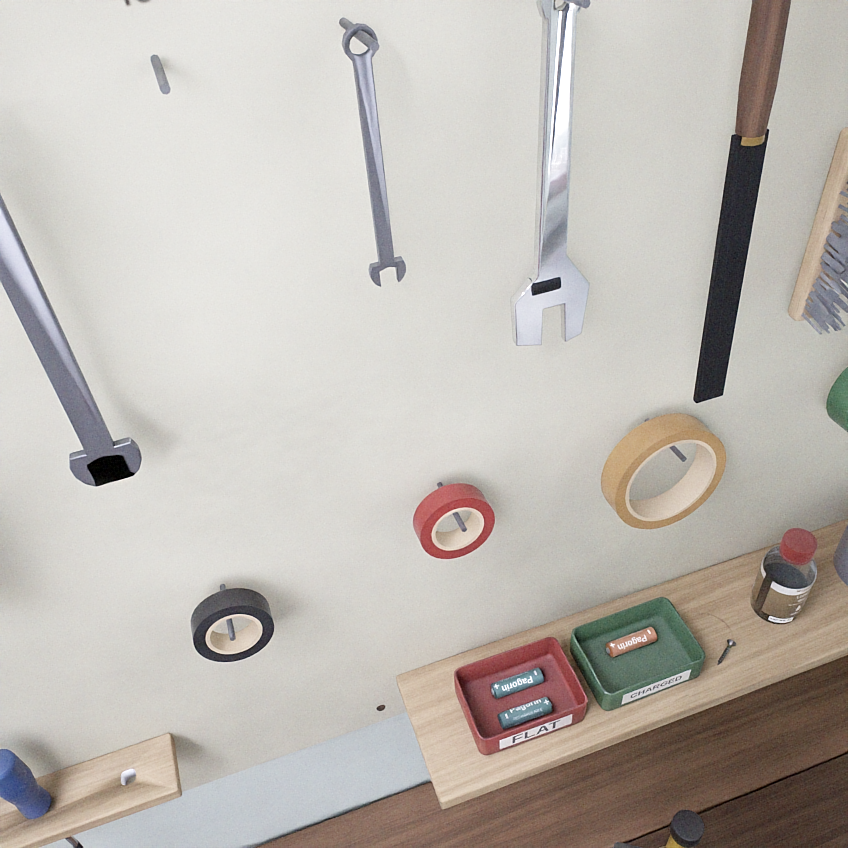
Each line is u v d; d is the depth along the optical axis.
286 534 0.642
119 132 0.408
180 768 0.817
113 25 0.377
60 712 0.696
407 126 0.455
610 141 0.503
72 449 0.524
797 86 0.522
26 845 0.708
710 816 1.008
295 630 0.728
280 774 0.932
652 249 0.572
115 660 0.675
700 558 0.880
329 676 0.795
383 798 1.063
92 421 0.471
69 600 0.612
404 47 0.426
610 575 0.842
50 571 0.586
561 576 0.813
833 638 0.828
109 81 0.392
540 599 0.829
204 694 0.747
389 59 0.428
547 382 0.625
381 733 0.946
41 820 0.719
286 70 0.415
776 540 0.909
